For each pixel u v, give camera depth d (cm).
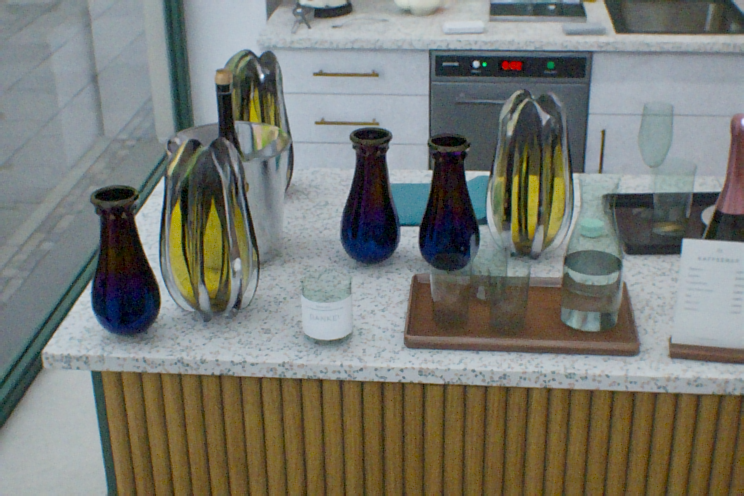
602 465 194.5
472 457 196.1
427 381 172.8
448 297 190.1
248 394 195.0
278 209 201.7
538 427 192.2
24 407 245.2
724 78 336.8
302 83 350.2
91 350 177.8
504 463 197.2
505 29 347.0
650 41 332.3
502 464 196.9
